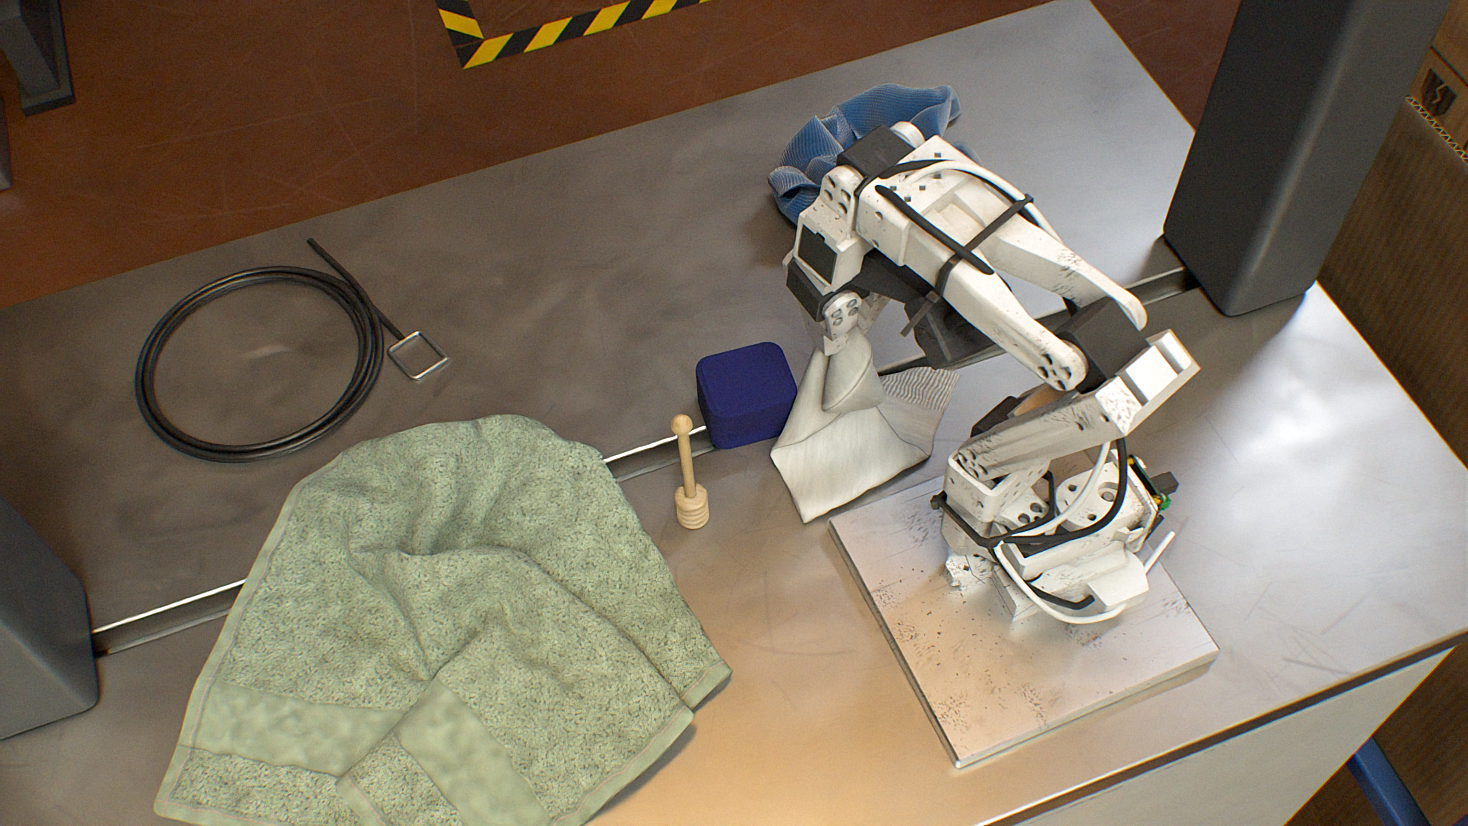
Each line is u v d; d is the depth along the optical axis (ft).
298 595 2.775
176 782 2.570
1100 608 2.650
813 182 3.277
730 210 3.326
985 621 2.665
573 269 3.240
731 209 3.327
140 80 7.382
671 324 3.141
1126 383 2.006
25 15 6.970
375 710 2.619
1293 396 2.975
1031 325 2.033
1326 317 3.088
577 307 3.177
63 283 6.618
